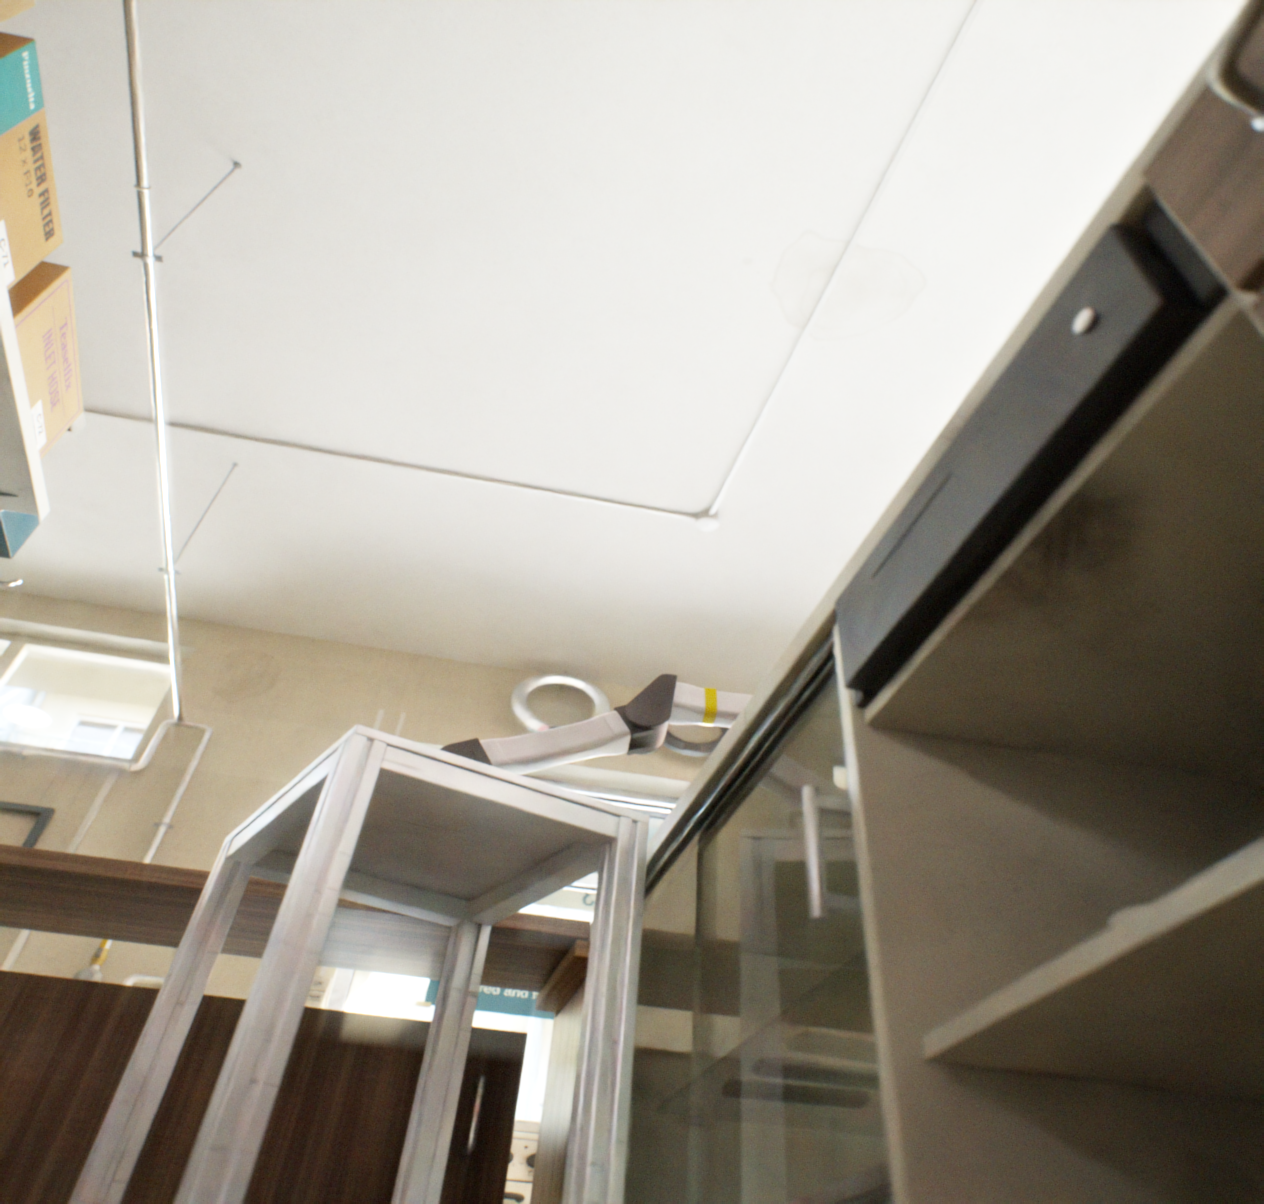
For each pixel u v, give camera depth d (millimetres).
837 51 2690
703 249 3149
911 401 3544
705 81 2767
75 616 4612
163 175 3066
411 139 2937
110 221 3193
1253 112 542
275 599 4586
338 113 2892
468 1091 1719
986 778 898
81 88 2880
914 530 855
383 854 1496
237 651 4643
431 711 4606
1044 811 883
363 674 4686
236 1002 1751
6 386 1537
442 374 3572
